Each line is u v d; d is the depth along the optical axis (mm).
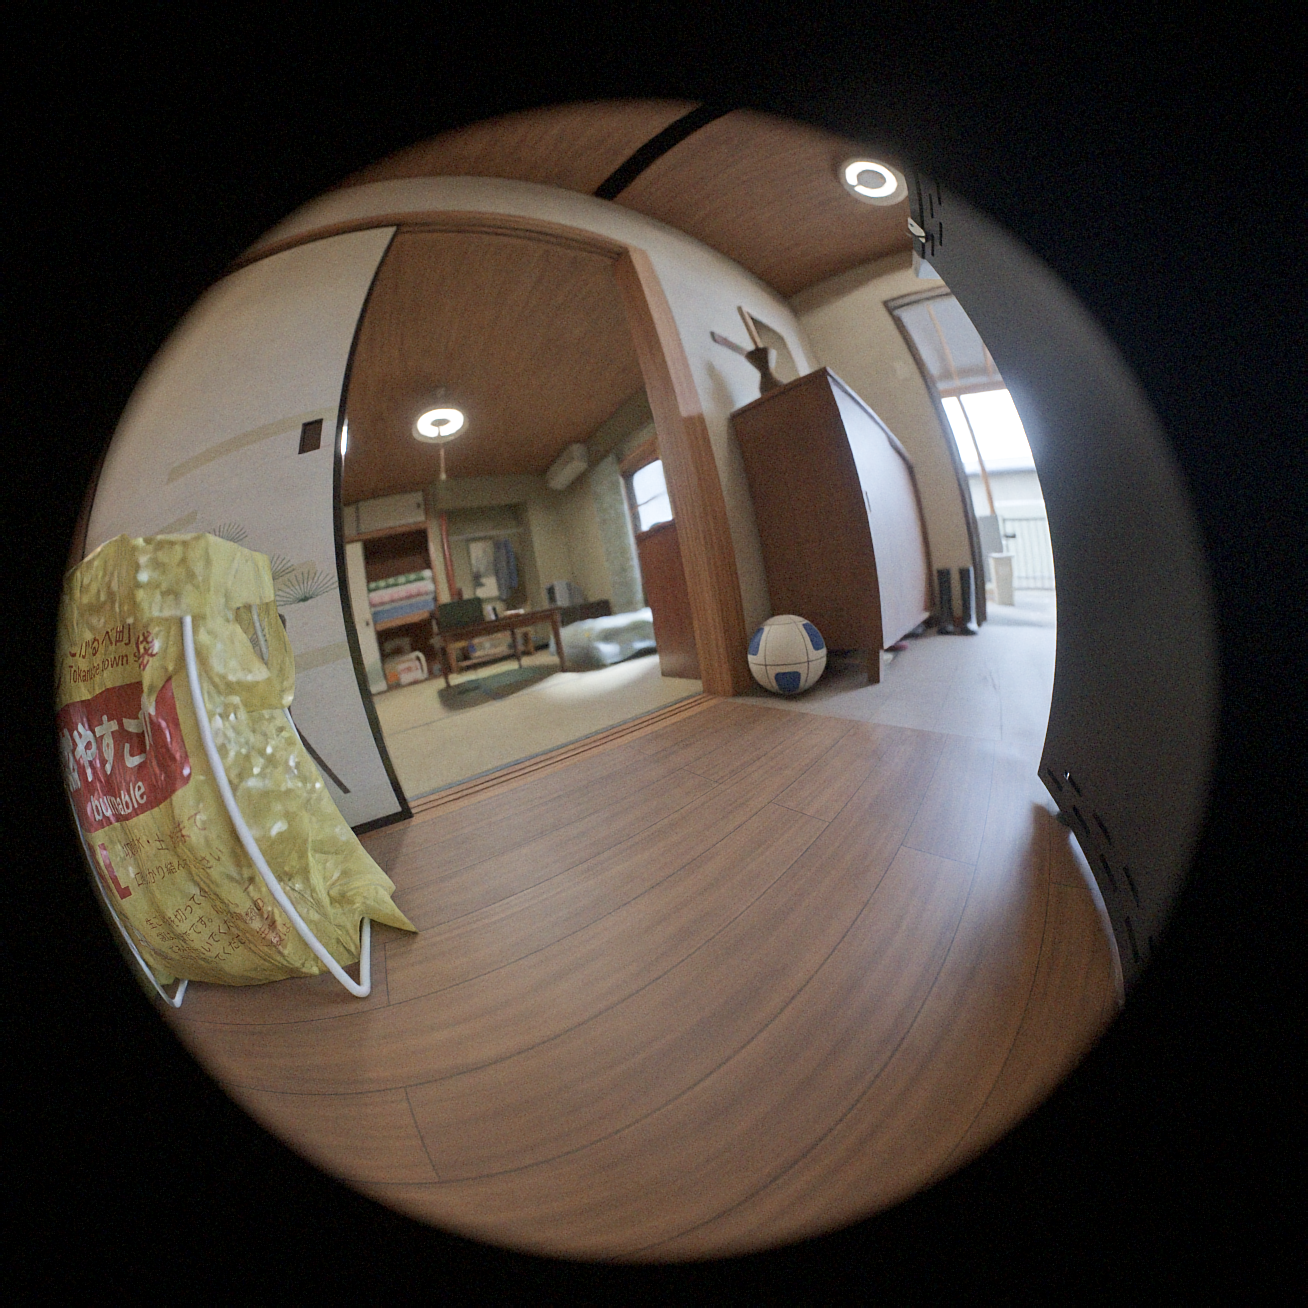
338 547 458
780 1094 104
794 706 835
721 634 987
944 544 1327
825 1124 67
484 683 2360
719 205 532
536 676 2198
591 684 1601
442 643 1712
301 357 276
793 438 816
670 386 825
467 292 983
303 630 436
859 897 262
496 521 4480
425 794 676
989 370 1252
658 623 1419
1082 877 108
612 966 253
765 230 680
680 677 1396
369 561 3707
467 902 348
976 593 1244
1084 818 136
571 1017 199
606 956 265
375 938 268
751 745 673
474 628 1744
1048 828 196
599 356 1989
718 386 924
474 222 335
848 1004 159
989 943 137
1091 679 152
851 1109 71
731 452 966
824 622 943
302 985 159
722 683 1036
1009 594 1779
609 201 515
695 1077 134
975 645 993
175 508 181
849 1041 127
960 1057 62
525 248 770
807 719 737
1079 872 116
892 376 1131
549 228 469
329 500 429
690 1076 136
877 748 533
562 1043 172
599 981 237
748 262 987
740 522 999
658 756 709
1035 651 736
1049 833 189
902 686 789
